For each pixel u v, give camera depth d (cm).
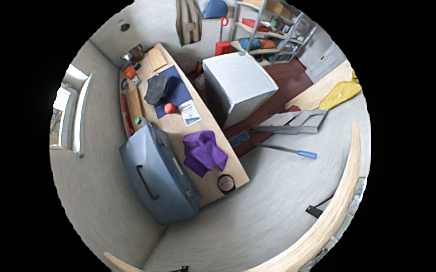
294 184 27.5
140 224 29.1
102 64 29.3
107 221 14.2
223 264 12.0
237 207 38.1
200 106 55.2
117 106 53.5
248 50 92.6
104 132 34.9
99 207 14.8
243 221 27.5
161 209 32.8
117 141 44.6
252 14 42.9
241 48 101.8
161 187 33.6
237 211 35.3
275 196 29.8
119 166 38.7
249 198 39.7
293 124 68.1
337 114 28.2
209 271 10.2
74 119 14.9
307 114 68.8
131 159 34.5
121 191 31.7
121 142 48.1
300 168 32.3
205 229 32.2
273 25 52.4
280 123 92.8
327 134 30.1
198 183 51.9
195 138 47.9
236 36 94.5
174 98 55.3
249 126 145.5
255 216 26.7
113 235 11.8
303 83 154.5
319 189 15.4
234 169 52.4
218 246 20.2
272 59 131.3
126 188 36.0
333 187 10.4
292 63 160.3
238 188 55.7
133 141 35.1
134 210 32.1
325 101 45.3
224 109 83.7
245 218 28.6
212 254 17.2
